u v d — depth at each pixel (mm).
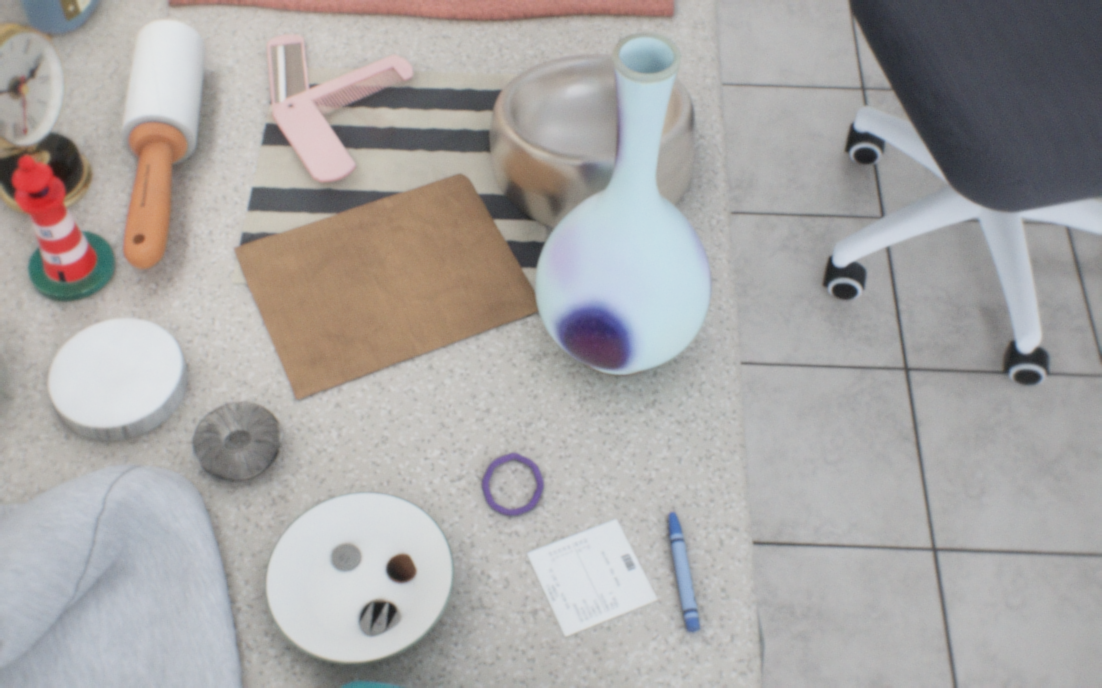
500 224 942
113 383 840
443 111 1007
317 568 777
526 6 1071
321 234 932
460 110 1007
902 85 1743
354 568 777
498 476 824
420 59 1041
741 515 811
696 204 956
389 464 828
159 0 1077
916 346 2004
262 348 878
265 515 806
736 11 2440
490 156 980
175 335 883
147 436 837
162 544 778
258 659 752
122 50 1042
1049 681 1700
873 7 1805
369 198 955
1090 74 1692
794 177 2202
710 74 1036
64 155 948
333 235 932
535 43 1053
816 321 2029
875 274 2084
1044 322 2034
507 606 773
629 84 682
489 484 820
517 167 913
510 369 871
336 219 940
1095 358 1996
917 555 1801
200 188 959
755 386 1958
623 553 793
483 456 832
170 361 850
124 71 1028
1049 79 1686
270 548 793
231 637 747
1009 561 1797
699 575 786
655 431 844
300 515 778
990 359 1992
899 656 1716
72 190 946
